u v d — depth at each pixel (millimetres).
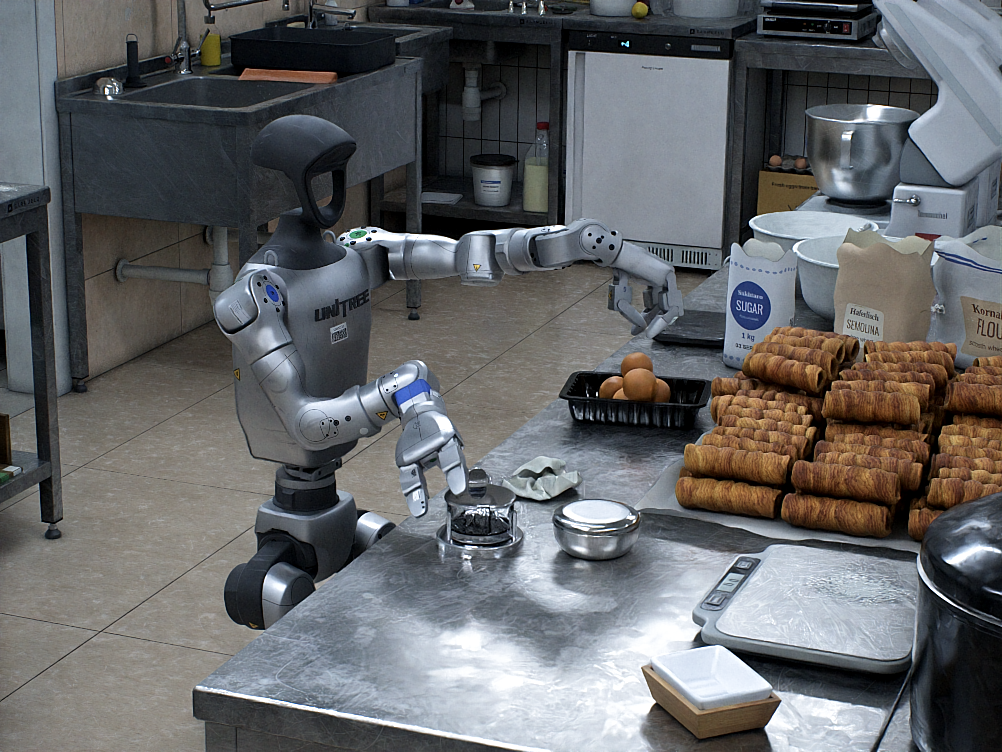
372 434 2742
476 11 7663
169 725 3998
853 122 4269
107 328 6273
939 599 1971
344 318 2870
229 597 2901
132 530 5006
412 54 6961
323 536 2941
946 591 1956
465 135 8355
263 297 2743
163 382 6195
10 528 5008
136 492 5265
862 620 2305
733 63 7328
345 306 2871
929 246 3283
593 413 3060
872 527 2610
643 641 2315
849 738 2089
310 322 2818
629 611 2397
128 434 5715
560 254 2831
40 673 4219
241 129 5658
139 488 5294
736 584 2405
